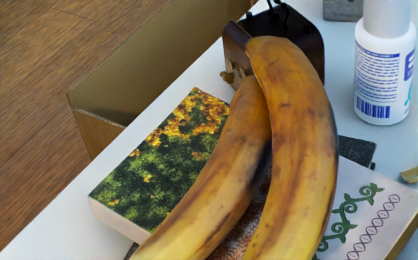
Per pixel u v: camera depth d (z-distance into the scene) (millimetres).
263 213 364
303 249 345
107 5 2122
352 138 468
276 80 396
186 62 1227
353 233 383
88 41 1987
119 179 434
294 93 382
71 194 486
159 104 549
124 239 452
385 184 404
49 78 1876
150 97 1165
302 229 346
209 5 1249
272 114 391
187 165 434
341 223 389
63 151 1654
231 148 384
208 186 370
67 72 1887
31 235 461
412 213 388
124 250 445
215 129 452
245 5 1345
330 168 359
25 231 465
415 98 524
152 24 1130
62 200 483
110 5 2120
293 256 344
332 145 364
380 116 497
